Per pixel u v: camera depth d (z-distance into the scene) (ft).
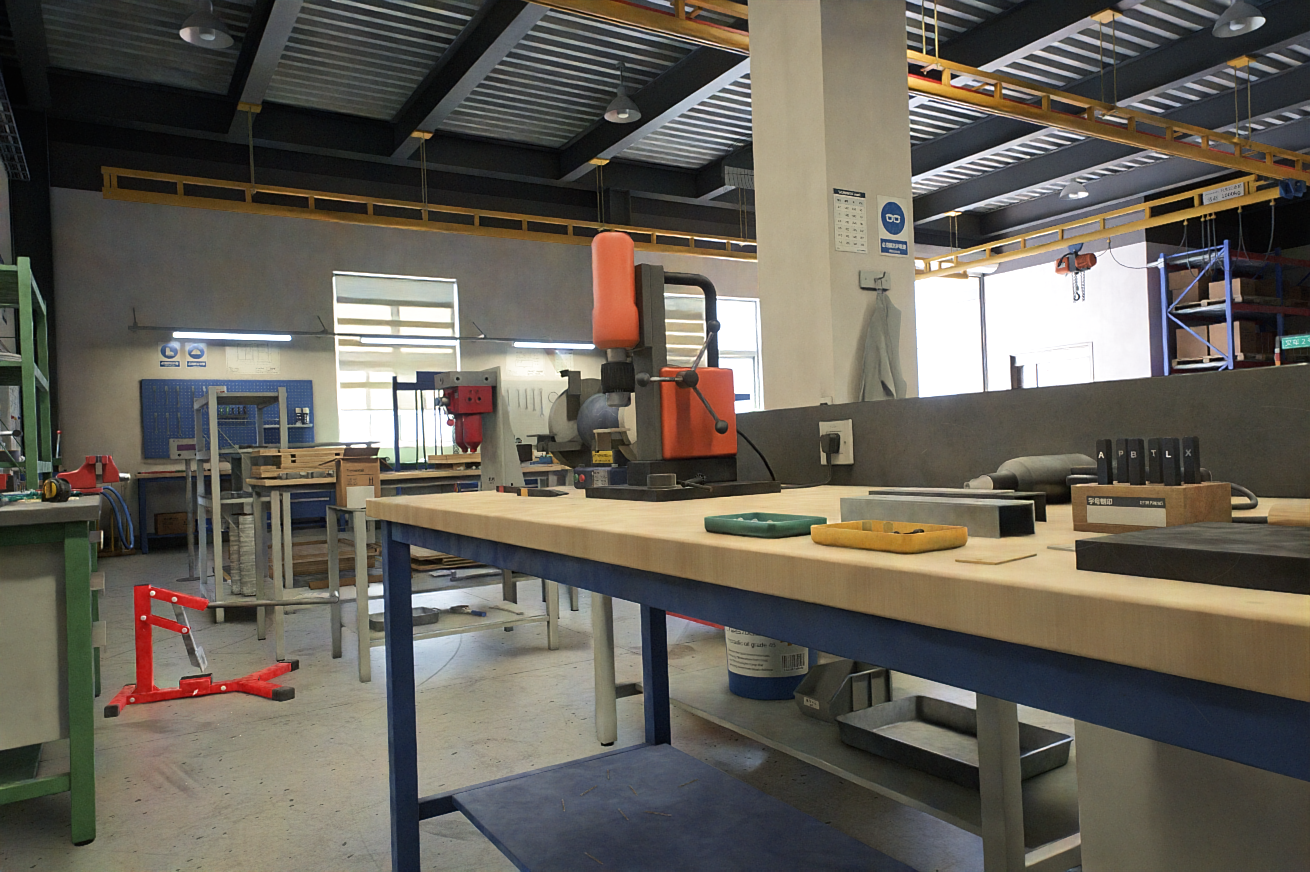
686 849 5.587
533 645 14.257
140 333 33.751
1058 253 53.863
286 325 36.390
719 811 6.136
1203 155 29.935
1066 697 1.886
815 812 7.491
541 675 12.349
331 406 37.210
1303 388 3.508
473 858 6.906
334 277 37.819
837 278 14.277
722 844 5.636
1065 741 6.702
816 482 5.907
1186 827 4.554
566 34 30.769
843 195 14.377
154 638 16.221
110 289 33.301
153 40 30.314
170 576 25.059
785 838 5.687
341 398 37.574
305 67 32.766
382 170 38.562
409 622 6.471
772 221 15.377
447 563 23.451
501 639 14.812
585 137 40.134
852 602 2.254
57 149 32.602
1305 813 4.107
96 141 33.218
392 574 6.416
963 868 6.456
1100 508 2.632
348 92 35.015
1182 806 4.567
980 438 4.786
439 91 33.099
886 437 5.363
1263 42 30.975
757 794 6.403
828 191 14.222
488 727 10.132
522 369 41.670
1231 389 3.726
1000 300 57.397
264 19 28.299
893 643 2.297
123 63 31.834
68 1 27.455
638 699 10.993
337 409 37.330
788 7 14.868
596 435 5.993
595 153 39.373
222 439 35.002
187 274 34.607
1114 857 4.885
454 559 23.551
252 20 28.772
